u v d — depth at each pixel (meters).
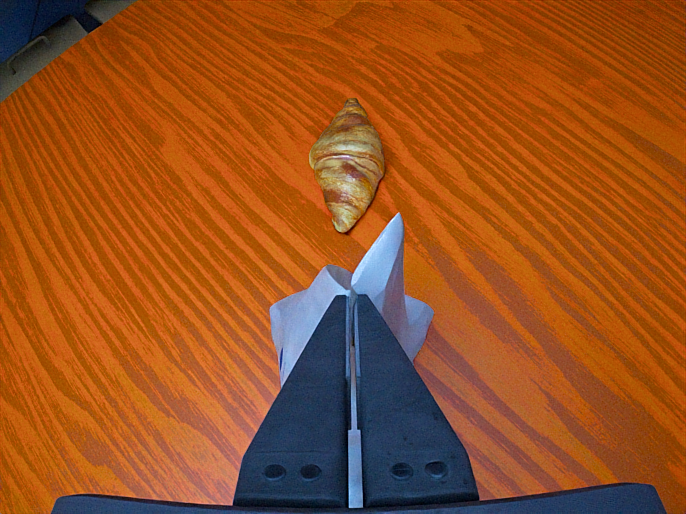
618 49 0.467
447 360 0.342
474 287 0.364
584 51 0.468
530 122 0.429
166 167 0.447
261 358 0.356
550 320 0.346
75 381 0.360
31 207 0.448
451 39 0.488
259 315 0.371
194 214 0.419
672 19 0.490
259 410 0.339
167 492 0.317
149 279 0.395
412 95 0.455
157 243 0.410
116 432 0.339
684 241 0.361
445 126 0.435
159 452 0.331
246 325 0.369
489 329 0.349
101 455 0.332
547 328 0.344
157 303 0.384
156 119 0.478
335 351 0.136
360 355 0.136
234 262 0.394
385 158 0.424
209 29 0.538
